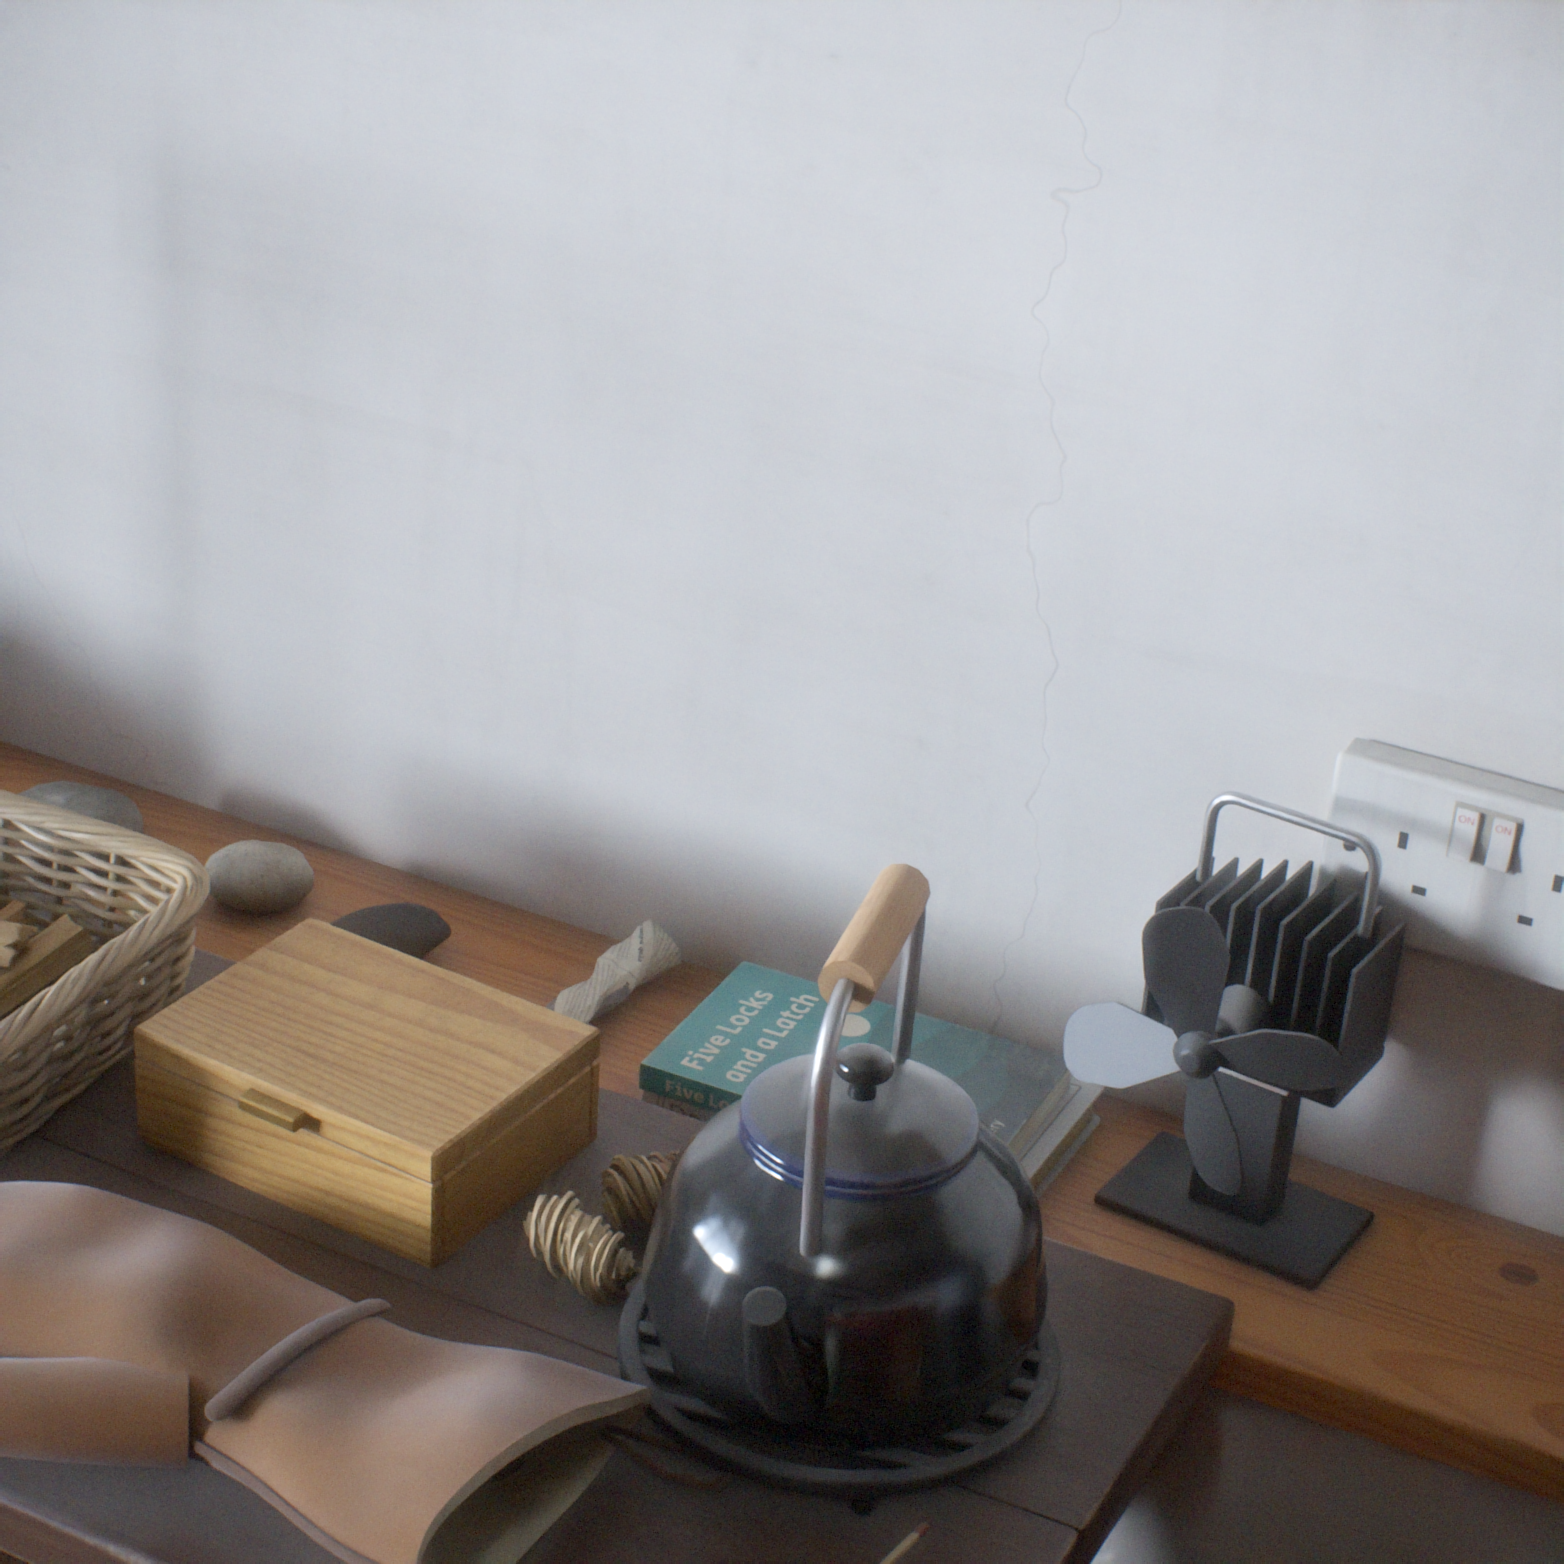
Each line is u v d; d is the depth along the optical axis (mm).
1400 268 1326
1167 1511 1460
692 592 1558
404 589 1640
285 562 1670
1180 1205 1468
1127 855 1503
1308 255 1343
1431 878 1401
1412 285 1327
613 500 1558
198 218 1607
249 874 1646
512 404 1563
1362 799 1402
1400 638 1394
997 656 1492
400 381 1589
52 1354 1190
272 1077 1341
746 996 1550
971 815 1534
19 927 1443
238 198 1591
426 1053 1366
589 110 1477
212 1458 1159
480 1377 1191
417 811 1695
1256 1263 1435
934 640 1505
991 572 1476
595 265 1509
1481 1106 1467
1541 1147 1461
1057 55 1359
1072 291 1401
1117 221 1377
